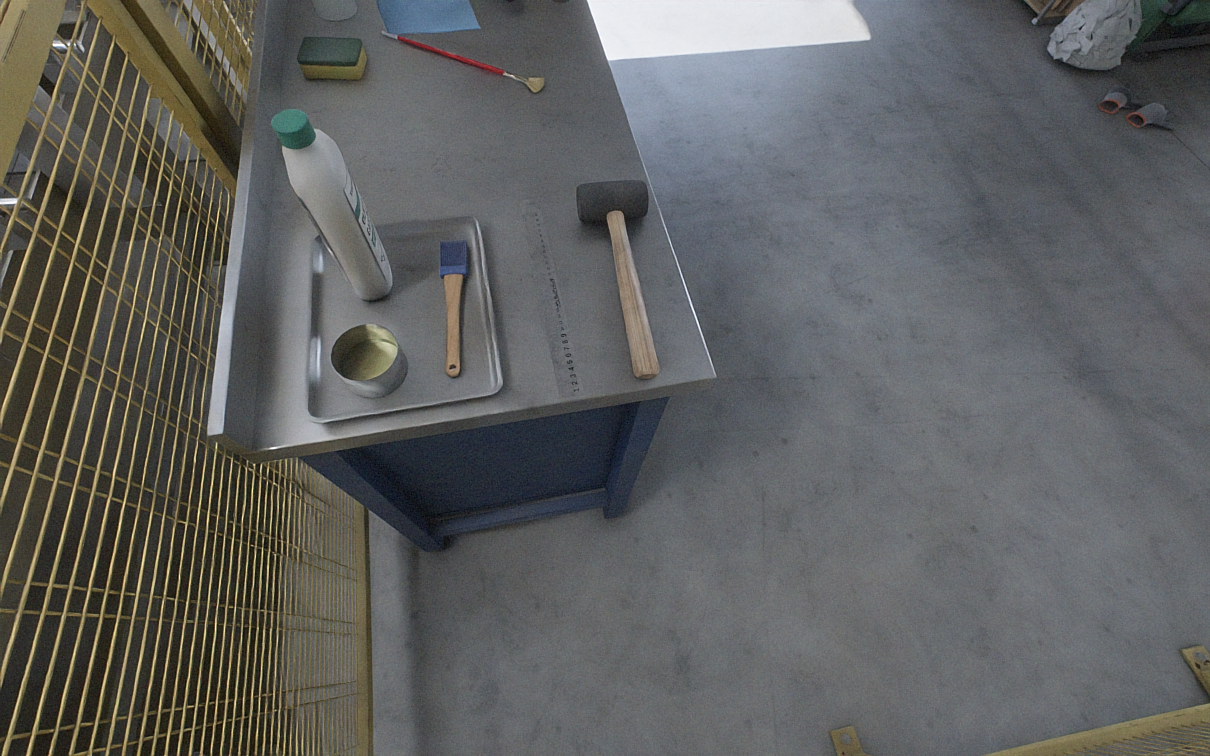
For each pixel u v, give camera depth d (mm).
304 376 632
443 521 1271
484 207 789
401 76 913
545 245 761
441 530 1262
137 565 1088
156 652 564
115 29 661
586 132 871
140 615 1077
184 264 1420
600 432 989
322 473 781
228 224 1642
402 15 982
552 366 676
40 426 843
